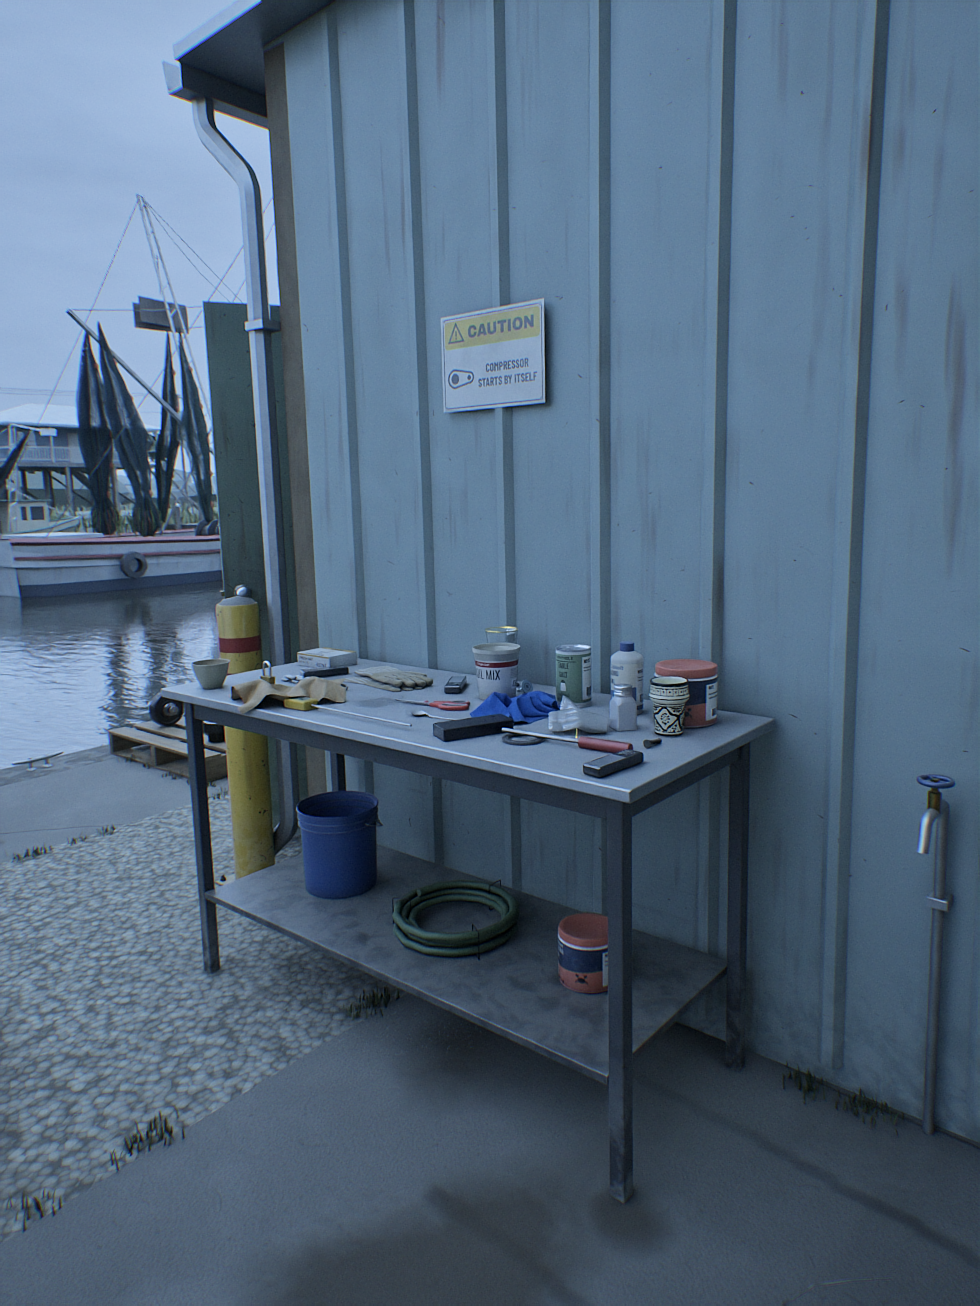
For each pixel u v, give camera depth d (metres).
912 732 1.879
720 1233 1.694
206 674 2.474
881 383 1.826
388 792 2.947
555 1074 2.154
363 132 2.620
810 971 2.097
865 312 1.814
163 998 2.525
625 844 1.656
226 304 3.295
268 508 3.050
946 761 1.846
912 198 1.748
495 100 2.293
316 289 2.836
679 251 2.059
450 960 2.188
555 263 2.271
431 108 2.452
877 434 1.843
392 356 2.669
